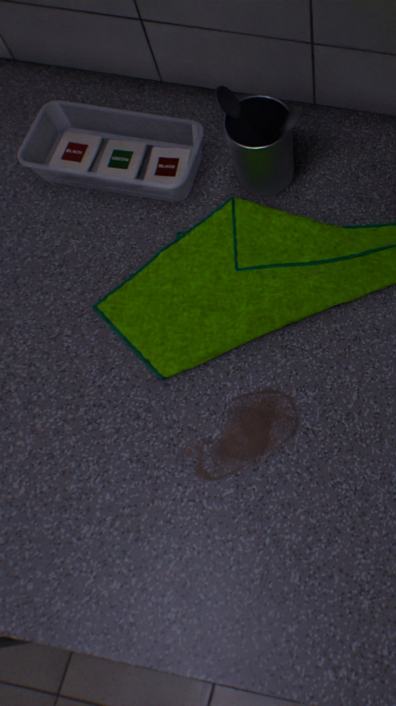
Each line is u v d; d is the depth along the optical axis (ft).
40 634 1.734
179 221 2.356
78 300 2.203
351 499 1.901
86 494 1.904
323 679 1.688
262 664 1.704
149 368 2.089
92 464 1.945
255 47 2.392
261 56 2.428
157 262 2.257
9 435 1.985
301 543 1.844
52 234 2.327
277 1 2.183
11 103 2.620
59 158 2.444
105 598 1.775
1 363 2.095
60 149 2.465
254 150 2.137
